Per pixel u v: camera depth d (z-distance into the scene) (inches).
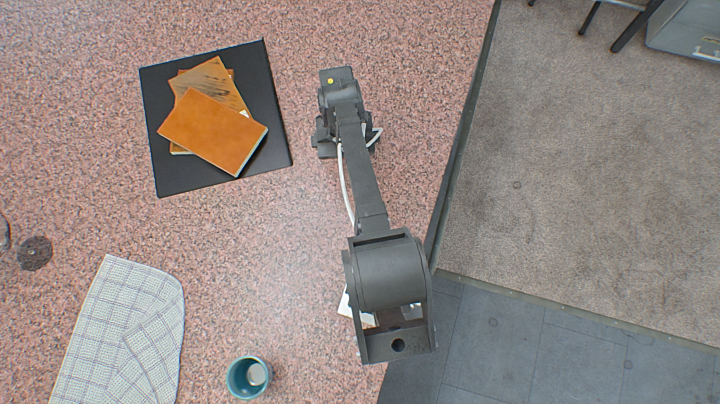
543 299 68.63
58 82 47.70
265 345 40.59
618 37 77.02
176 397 39.62
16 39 49.14
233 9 49.57
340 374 39.86
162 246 43.04
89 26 49.37
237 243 42.98
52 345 40.92
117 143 45.81
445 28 48.48
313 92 46.84
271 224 43.39
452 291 69.25
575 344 66.97
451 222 71.97
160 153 45.31
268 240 43.00
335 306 41.34
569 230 71.29
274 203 43.91
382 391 65.83
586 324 67.66
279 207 43.80
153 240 43.20
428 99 46.40
